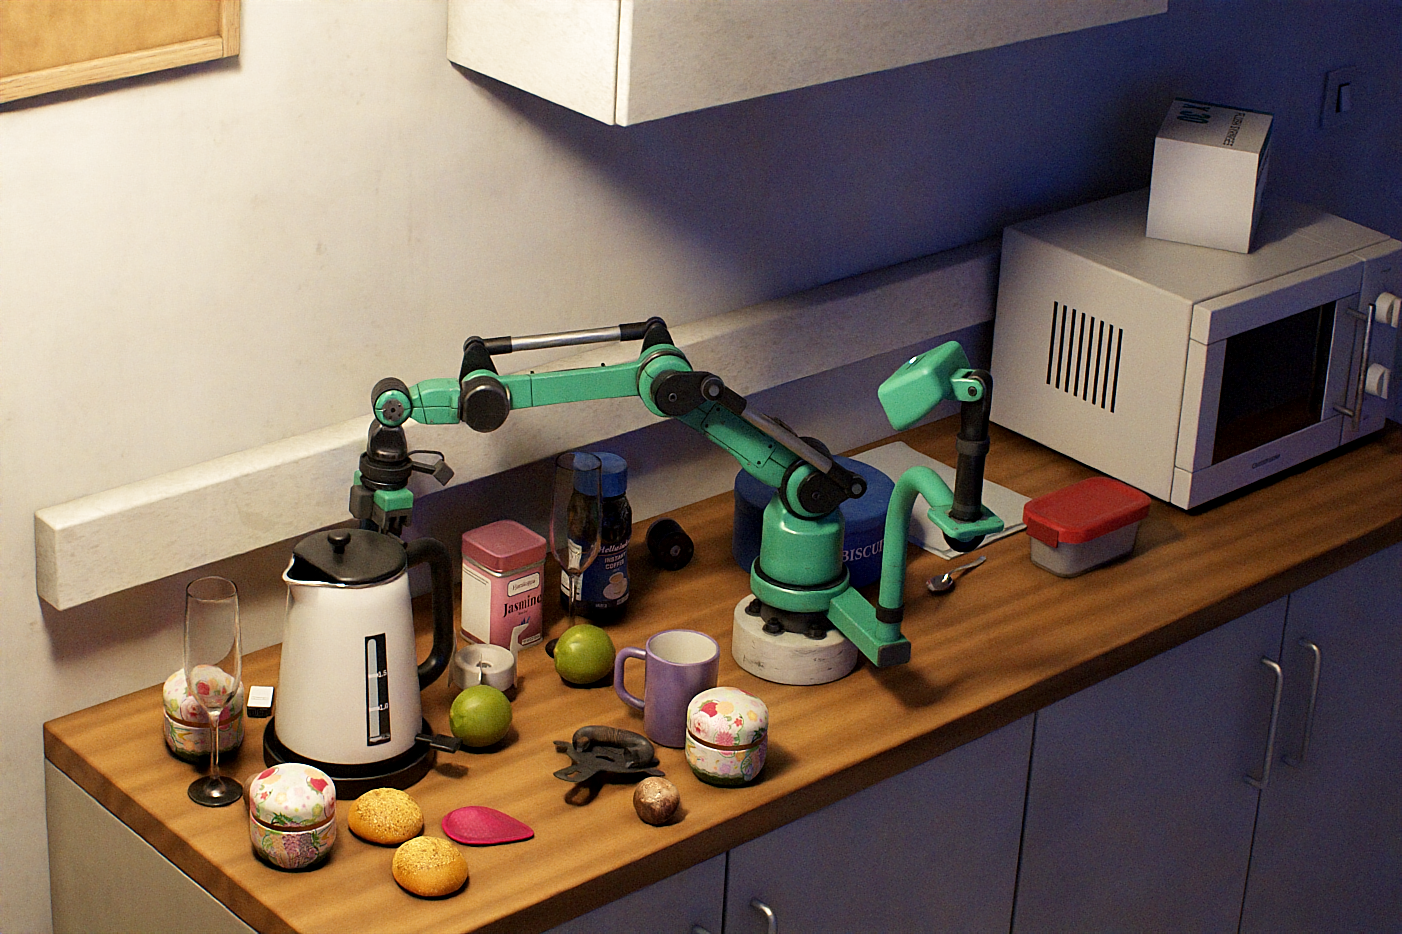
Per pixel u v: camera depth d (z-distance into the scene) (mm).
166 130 2920
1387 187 4572
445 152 3190
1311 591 3653
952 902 3300
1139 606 3450
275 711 2980
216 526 3060
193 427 3062
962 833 3271
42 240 2855
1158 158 3768
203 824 2871
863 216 3706
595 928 2878
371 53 3075
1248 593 3526
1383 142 4524
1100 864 3498
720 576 3457
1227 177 3749
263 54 2976
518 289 3329
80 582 2955
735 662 3261
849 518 3410
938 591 3435
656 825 2929
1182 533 3646
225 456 3098
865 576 3448
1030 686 3257
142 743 3008
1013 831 3342
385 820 2849
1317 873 3902
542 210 3318
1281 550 3617
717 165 3493
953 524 2864
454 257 3247
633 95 2930
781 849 3047
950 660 3296
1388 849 4032
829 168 3634
